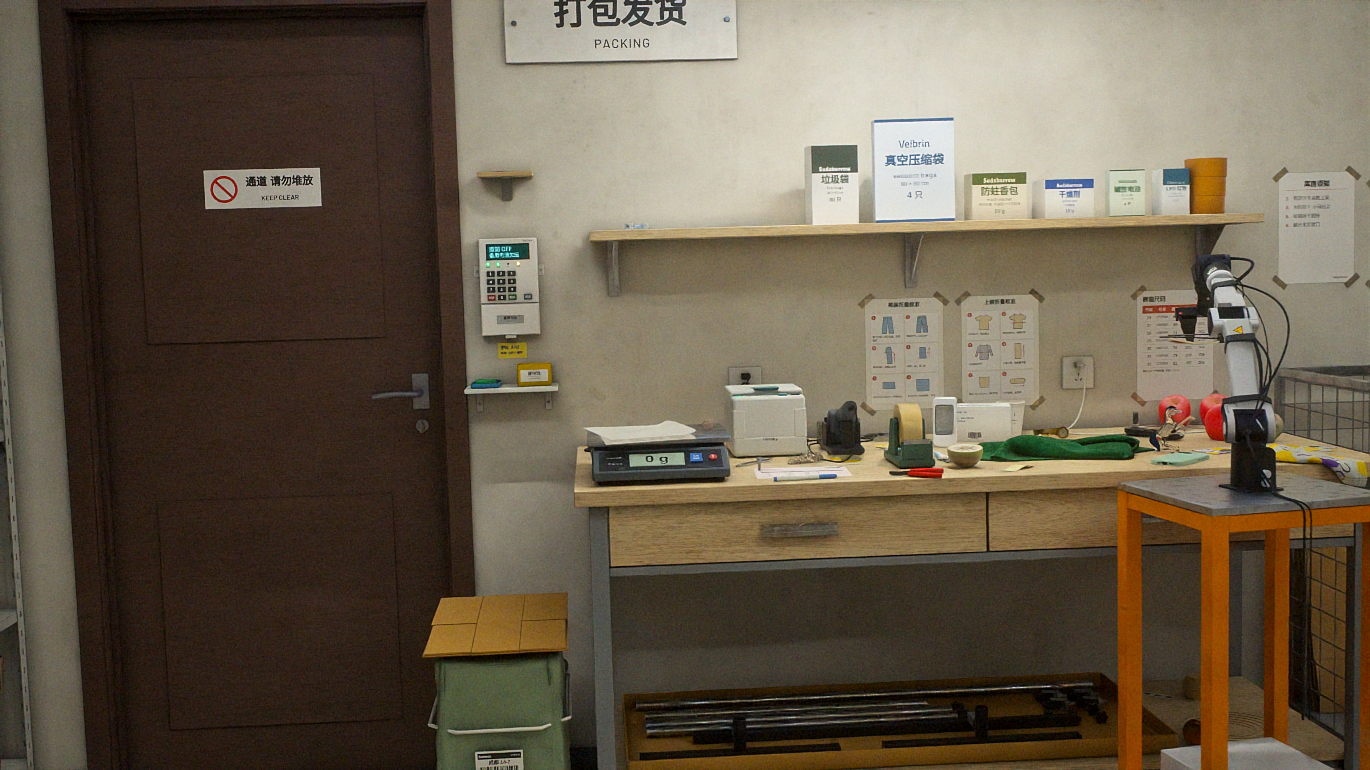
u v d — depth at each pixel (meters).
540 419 3.740
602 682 3.074
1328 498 2.738
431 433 3.795
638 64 3.680
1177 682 3.784
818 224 3.573
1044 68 3.745
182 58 3.677
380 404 3.781
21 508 3.677
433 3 3.622
